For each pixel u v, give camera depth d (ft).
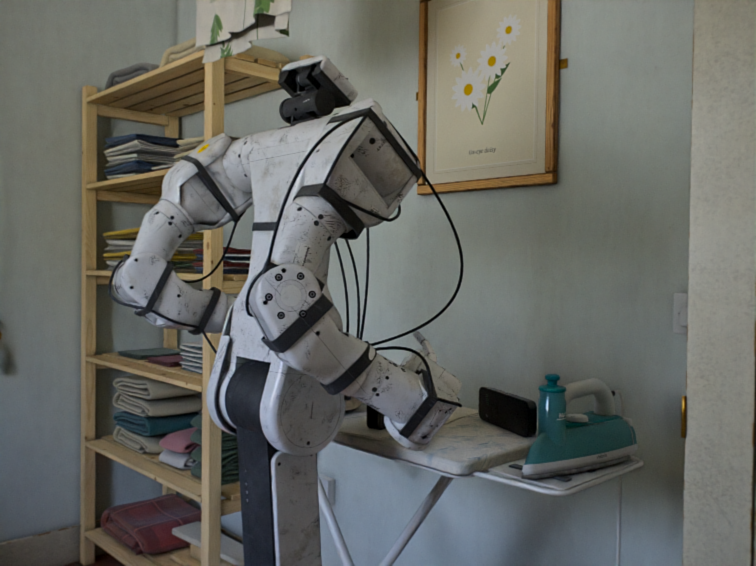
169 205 4.475
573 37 5.606
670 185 5.049
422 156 6.694
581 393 4.194
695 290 3.299
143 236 4.390
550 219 5.765
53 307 9.200
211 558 7.039
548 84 5.694
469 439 4.532
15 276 8.878
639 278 5.219
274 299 3.209
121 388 9.052
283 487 3.987
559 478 3.912
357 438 4.622
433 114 6.641
